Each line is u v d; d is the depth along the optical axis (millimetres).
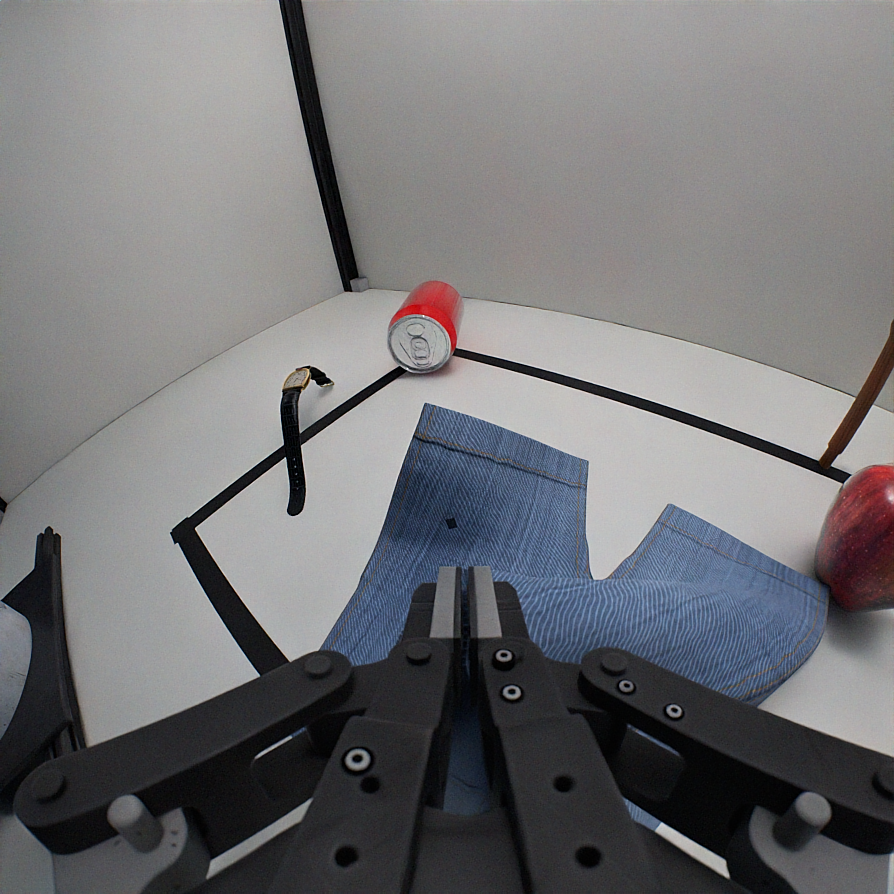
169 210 381
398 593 183
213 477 284
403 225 542
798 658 87
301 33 355
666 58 196
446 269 550
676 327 376
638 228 334
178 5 212
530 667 55
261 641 167
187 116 328
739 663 89
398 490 189
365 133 456
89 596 187
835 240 200
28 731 85
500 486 188
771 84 155
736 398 280
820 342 262
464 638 89
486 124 353
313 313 621
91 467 330
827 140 153
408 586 185
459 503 183
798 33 108
